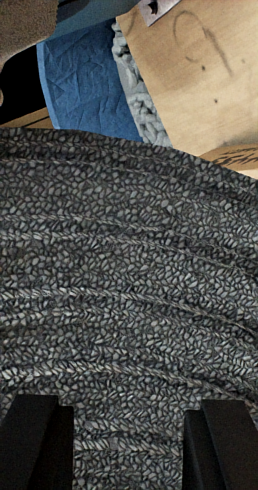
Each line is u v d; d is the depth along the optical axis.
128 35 0.941
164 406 0.146
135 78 1.283
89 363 0.141
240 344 0.152
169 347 0.148
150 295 0.148
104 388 0.140
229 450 0.084
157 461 0.143
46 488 0.076
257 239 0.158
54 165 0.139
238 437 0.088
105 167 0.142
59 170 0.140
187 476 0.097
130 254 0.145
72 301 0.139
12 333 0.135
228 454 0.083
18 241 0.135
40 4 0.270
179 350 0.149
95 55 1.343
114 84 1.376
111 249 0.143
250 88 0.806
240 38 0.787
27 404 0.098
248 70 0.797
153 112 1.317
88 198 0.144
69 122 1.354
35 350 0.137
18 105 1.904
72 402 0.138
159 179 0.147
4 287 0.136
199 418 0.098
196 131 0.912
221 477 0.080
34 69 1.791
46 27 0.296
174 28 0.865
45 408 0.096
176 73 0.896
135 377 0.142
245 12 0.766
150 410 0.144
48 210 0.141
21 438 0.086
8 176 0.137
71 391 0.136
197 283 0.151
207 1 0.803
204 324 0.151
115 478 0.141
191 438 0.092
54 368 0.137
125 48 1.311
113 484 0.140
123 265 0.144
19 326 0.135
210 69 0.845
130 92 1.371
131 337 0.144
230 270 0.152
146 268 0.146
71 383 0.138
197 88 0.877
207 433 0.093
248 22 0.769
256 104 0.809
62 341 0.140
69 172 0.141
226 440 0.087
